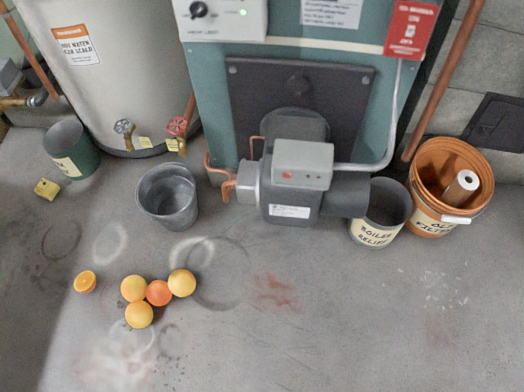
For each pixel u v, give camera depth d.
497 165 1.076
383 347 0.923
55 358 0.922
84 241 1.104
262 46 0.688
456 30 0.691
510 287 0.978
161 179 1.091
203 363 0.921
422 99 0.894
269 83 0.753
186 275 0.978
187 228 1.117
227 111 0.876
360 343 0.932
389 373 0.887
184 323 0.975
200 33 0.607
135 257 1.074
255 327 0.965
